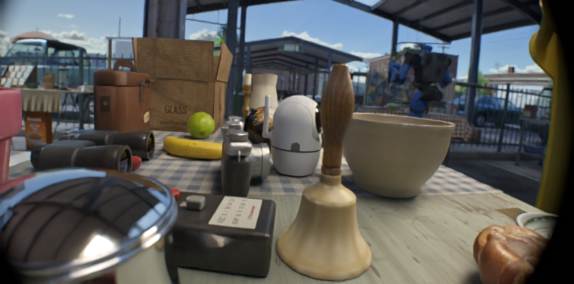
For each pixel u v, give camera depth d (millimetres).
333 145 205
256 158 351
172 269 103
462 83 3717
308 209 205
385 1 10654
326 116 202
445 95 3704
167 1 1822
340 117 198
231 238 179
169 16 1837
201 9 11548
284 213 287
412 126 301
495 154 4020
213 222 188
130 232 79
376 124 318
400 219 285
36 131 2875
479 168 3465
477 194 369
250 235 179
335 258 190
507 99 3966
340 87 196
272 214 210
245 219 196
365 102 3615
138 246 78
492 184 2758
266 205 223
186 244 182
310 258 192
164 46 682
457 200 344
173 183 350
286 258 201
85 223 73
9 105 167
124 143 420
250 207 217
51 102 2686
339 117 198
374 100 3621
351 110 201
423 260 209
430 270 195
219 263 182
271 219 202
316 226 198
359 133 339
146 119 625
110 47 3254
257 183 372
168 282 97
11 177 302
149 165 418
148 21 1763
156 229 86
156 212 94
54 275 59
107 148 319
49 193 79
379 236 248
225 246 180
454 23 10668
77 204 78
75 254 65
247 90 810
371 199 340
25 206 71
